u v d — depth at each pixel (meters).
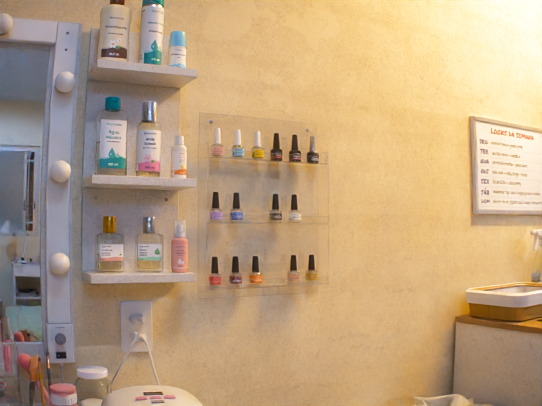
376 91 1.631
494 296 1.593
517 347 1.491
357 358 1.556
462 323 1.695
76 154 1.232
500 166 1.859
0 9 1.155
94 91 1.245
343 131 1.569
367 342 1.574
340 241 1.546
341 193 1.555
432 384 1.687
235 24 1.431
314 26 1.544
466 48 1.831
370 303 1.584
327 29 1.564
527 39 2.011
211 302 1.365
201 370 1.343
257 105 1.449
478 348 1.626
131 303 1.267
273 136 1.434
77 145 1.234
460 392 1.675
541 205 1.966
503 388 1.521
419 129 1.702
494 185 1.839
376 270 1.598
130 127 1.282
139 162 1.219
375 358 1.585
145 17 1.226
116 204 1.259
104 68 1.151
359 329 1.563
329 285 1.523
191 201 1.355
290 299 1.466
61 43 1.171
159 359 1.296
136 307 1.272
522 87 1.969
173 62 1.265
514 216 1.901
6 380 1.125
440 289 1.713
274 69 1.478
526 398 1.440
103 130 1.176
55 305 1.142
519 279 1.903
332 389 1.513
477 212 1.786
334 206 1.542
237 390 1.383
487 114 1.859
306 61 1.525
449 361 1.724
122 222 1.263
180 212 1.341
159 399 0.970
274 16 1.486
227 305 1.384
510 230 1.887
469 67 1.831
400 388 1.625
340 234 1.547
